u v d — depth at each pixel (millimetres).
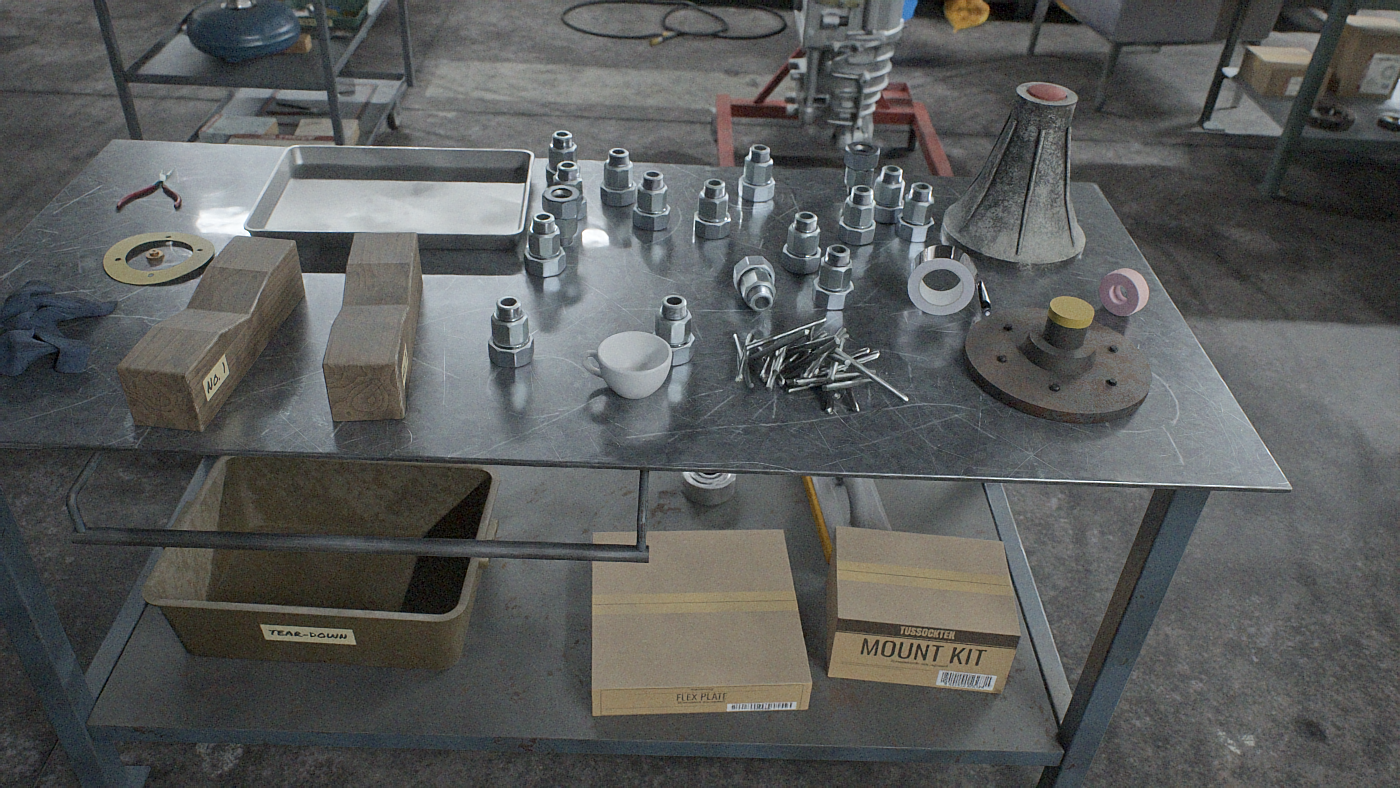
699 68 4771
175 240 1719
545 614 1995
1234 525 2604
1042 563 2472
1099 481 1377
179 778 1942
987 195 1798
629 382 1421
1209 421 1486
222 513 2030
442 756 2003
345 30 3518
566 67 4703
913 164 4104
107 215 1782
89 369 1456
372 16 3574
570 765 2001
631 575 1986
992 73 4898
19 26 4770
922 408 1478
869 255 1800
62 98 4199
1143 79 4931
